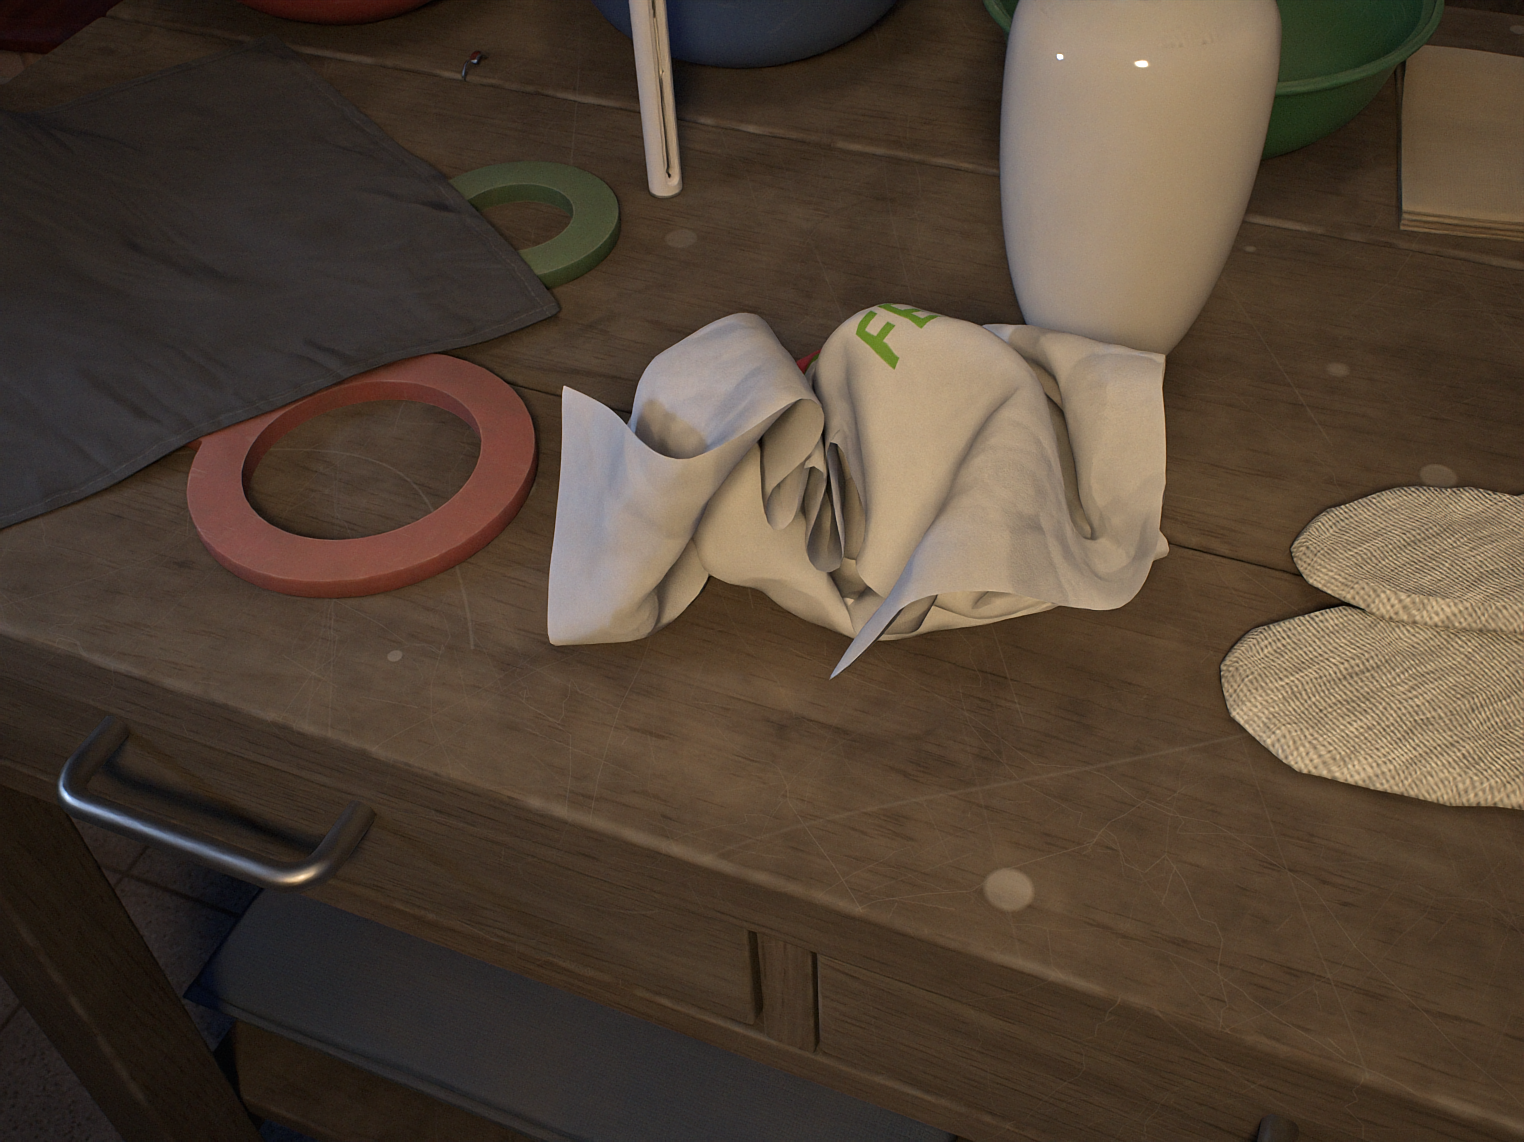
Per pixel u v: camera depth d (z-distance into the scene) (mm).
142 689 455
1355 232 574
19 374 535
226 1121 945
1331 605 448
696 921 483
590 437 411
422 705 437
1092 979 370
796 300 560
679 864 404
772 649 446
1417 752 401
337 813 529
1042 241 475
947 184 608
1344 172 601
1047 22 437
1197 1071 375
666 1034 944
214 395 521
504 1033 946
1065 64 433
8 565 483
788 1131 899
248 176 613
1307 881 386
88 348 541
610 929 509
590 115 655
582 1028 947
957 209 595
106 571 480
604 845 412
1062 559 381
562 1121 912
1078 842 397
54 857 744
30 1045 1256
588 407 411
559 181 606
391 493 498
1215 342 533
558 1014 954
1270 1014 362
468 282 562
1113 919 381
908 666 439
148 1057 855
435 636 455
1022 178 468
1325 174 601
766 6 617
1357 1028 359
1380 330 534
